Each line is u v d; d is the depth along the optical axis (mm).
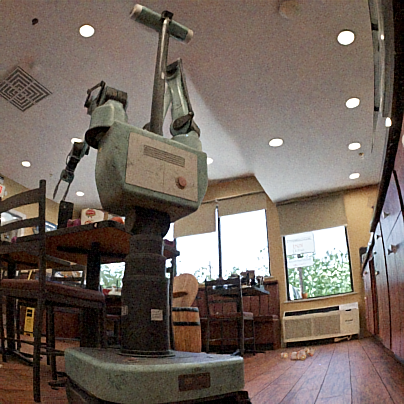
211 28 1983
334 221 4464
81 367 771
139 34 2557
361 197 4412
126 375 653
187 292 2368
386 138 933
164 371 701
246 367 2362
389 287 1410
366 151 3509
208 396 748
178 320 2162
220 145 4360
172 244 1736
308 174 4069
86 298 1256
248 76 2438
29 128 3687
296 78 2446
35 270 4829
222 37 2062
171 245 1733
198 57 2239
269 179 4188
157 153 1099
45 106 3333
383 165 1085
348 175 4105
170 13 1476
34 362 912
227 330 4112
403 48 551
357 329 3665
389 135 891
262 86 2548
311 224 4595
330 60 2226
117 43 2627
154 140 1108
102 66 2881
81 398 749
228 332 4097
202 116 3748
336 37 1991
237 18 1902
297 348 3730
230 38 2071
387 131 894
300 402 1069
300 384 1444
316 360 2318
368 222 4258
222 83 2513
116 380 647
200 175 1198
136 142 1057
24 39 2324
